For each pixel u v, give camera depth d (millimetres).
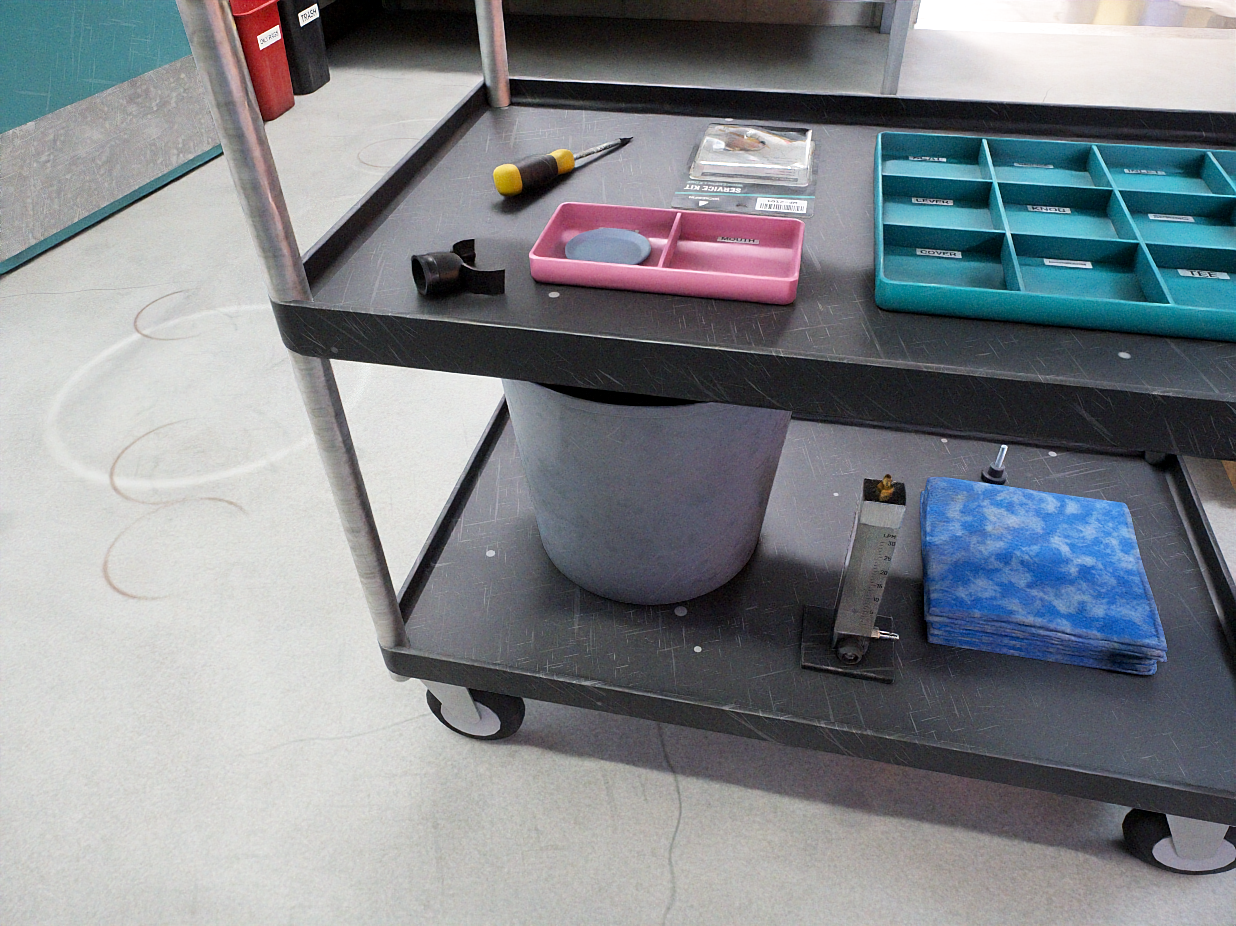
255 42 2150
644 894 778
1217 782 686
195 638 1005
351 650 987
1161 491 937
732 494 744
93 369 1426
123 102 1821
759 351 493
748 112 836
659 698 732
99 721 925
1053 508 880
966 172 715
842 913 762
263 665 974
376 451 1252
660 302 578
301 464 1234
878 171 678
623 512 736
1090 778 676
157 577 1078
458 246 611
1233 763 698
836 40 2711
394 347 548
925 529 868
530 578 862
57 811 849
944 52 2596
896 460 984
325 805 848
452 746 893
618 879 788
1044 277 584
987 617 779
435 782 864
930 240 613
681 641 800
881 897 772
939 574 819
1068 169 715
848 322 554
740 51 2647
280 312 551
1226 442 466
